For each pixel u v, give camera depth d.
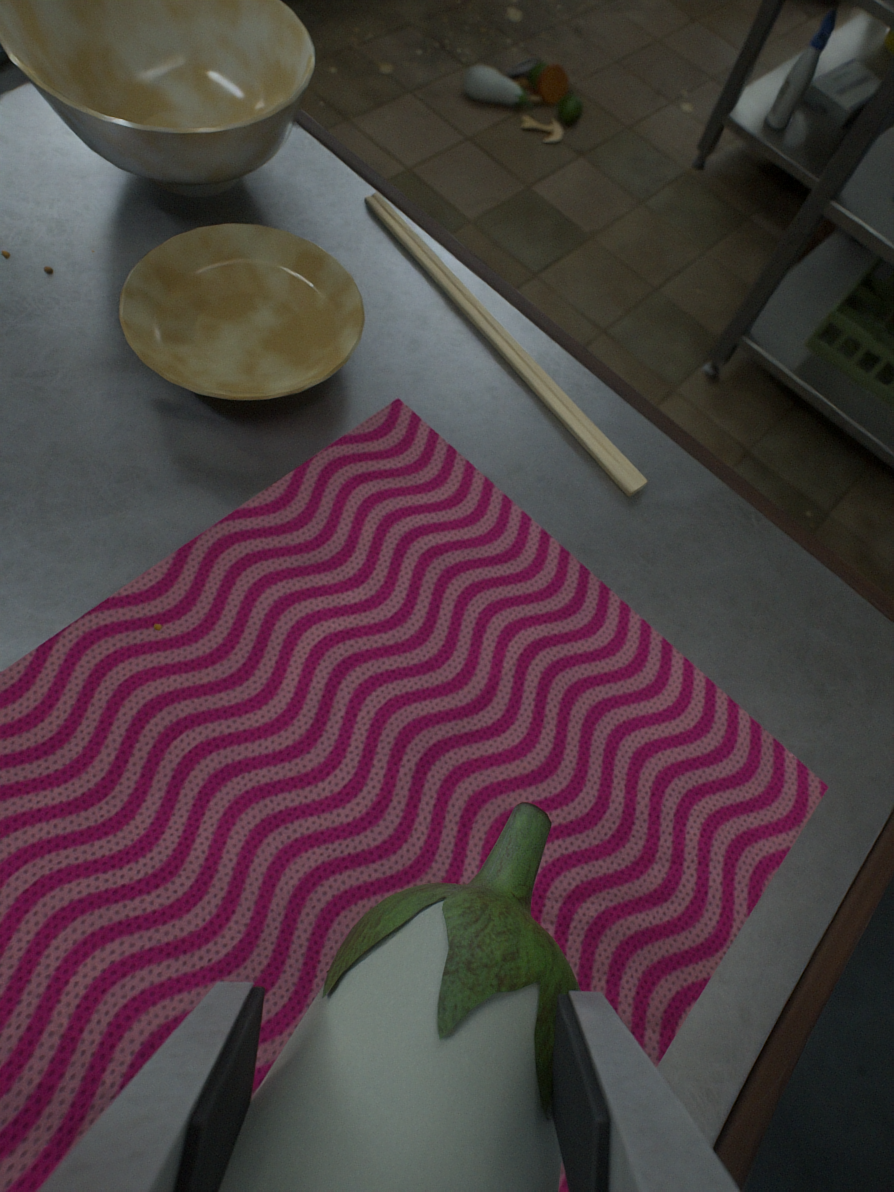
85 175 0.368
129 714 0.260
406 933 0.141
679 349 1.689
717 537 0.344
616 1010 0.248
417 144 1.828
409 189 1.750
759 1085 0.249
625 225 1.844
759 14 1.684
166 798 0.250
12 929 0.228
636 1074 0.111
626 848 0.272
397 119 1.855
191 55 0.383
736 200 1.975
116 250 0.351
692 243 1.866
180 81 0.384
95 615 0.273
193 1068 0.106
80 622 0.271
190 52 0.382
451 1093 0.120
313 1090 0.120
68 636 0.268
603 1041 0.119
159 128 0.307
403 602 0.298
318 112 1.809
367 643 0.287
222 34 0.379
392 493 0.319
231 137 0.322
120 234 0.356
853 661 0.328
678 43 2.268
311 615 0.288
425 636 0.293
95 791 0.247
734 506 0.354
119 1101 0.100
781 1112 1.052
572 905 0.260
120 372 0.322
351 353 0.323
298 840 0.252
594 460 0.350
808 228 1.320
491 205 1.781
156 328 0.321
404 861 0.256
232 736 0.263
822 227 1.826
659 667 0.307
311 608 0.289
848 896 0.284
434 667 0.288
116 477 0.300
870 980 1.151
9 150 0.365
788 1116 1.052
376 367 0.350
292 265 0.349
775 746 0.301
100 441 0.305
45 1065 0.217
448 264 0.389
